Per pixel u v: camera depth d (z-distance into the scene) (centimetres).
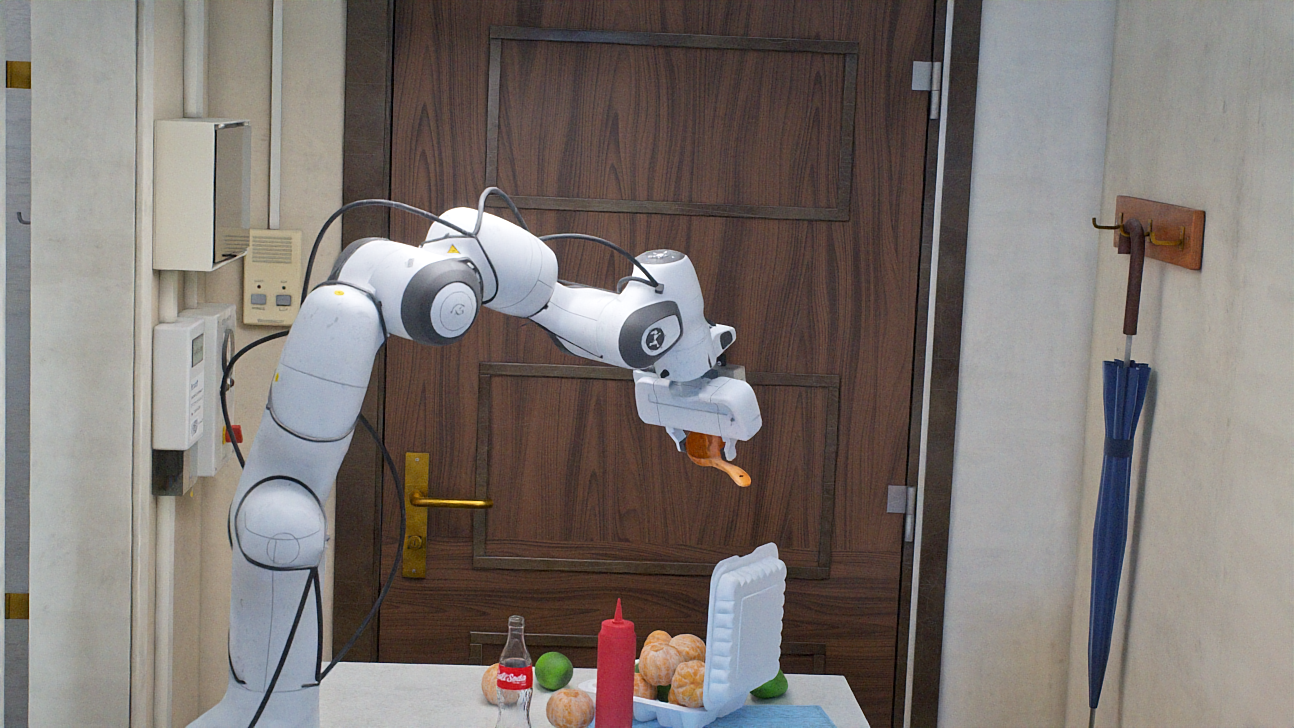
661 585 381.8
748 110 370.9
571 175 371.3
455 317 249.1
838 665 385.0
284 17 365.5
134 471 313.7
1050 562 383.5
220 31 365.4
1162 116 338.2
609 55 368.8
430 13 366.7
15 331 371.1
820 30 369.5
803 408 378.4
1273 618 277.4
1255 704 283.3
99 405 311.4
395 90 368.3
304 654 251.5
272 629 248.7
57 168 306.6
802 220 373.9
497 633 381.5
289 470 253.4
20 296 370.3
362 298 249.6
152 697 336.4
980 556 382.9
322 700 307.5
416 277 248.5
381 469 376.8
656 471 379.0
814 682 328.0
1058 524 382.6
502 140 370.1
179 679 360.0
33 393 310.8
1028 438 380.2
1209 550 305.5
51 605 315.2
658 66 369.3
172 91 334.0
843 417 378.9
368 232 369.7
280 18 364.3
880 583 383.3
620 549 380.7
